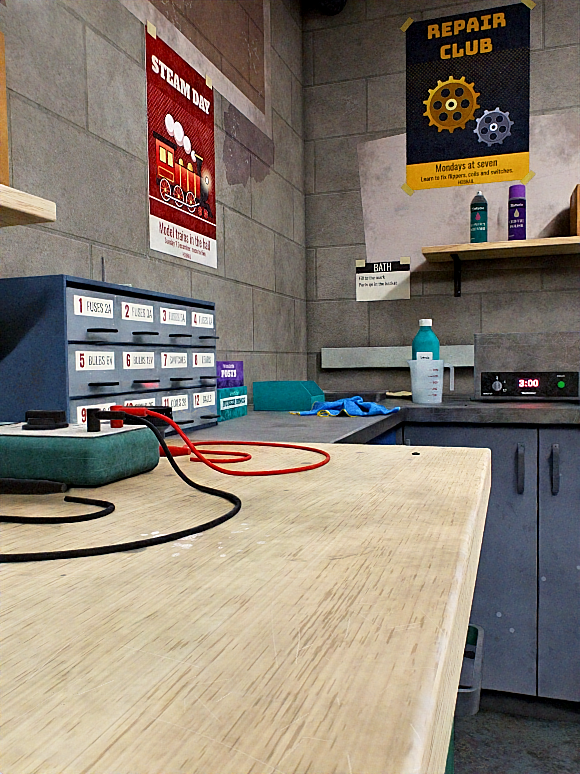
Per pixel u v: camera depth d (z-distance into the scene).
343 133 2.435
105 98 1.272
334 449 0.644
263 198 2.082
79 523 0.360
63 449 0.459
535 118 2.218
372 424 1.321
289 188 2.325
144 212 1.408
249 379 1.974
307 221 2.497
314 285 2.501
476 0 2.261
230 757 0.145
